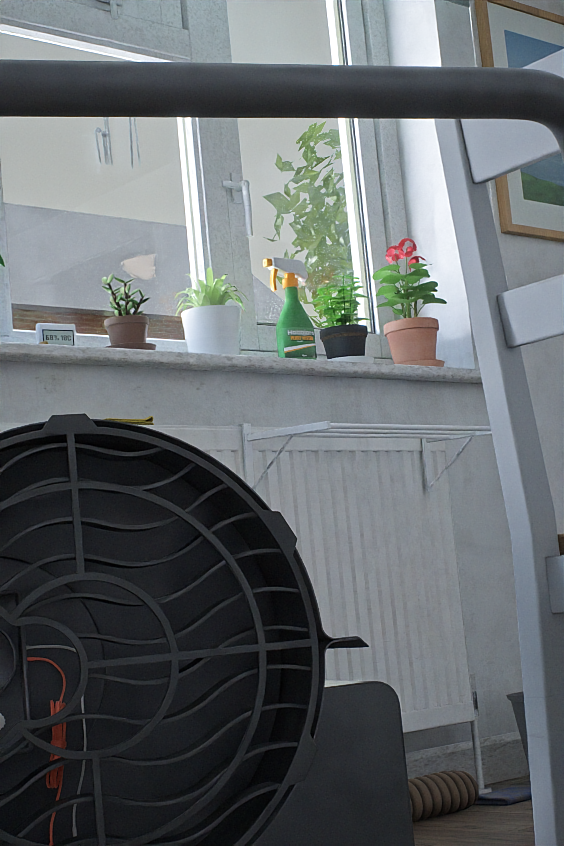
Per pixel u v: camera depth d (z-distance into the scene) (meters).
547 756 1.304
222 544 0.631
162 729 0.678
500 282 1.357
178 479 0.698
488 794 2.956
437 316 3.528
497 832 2.561
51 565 0.675
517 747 3.309
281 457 2.813
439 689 2.997
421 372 3.241
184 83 0.537
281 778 0.648
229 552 0.699
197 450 0.638
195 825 0.675
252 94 0.545
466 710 3.041
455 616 3.062
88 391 2.712
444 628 3.035
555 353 3.649
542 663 1.315
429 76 0.565
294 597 0.669
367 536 2.931
